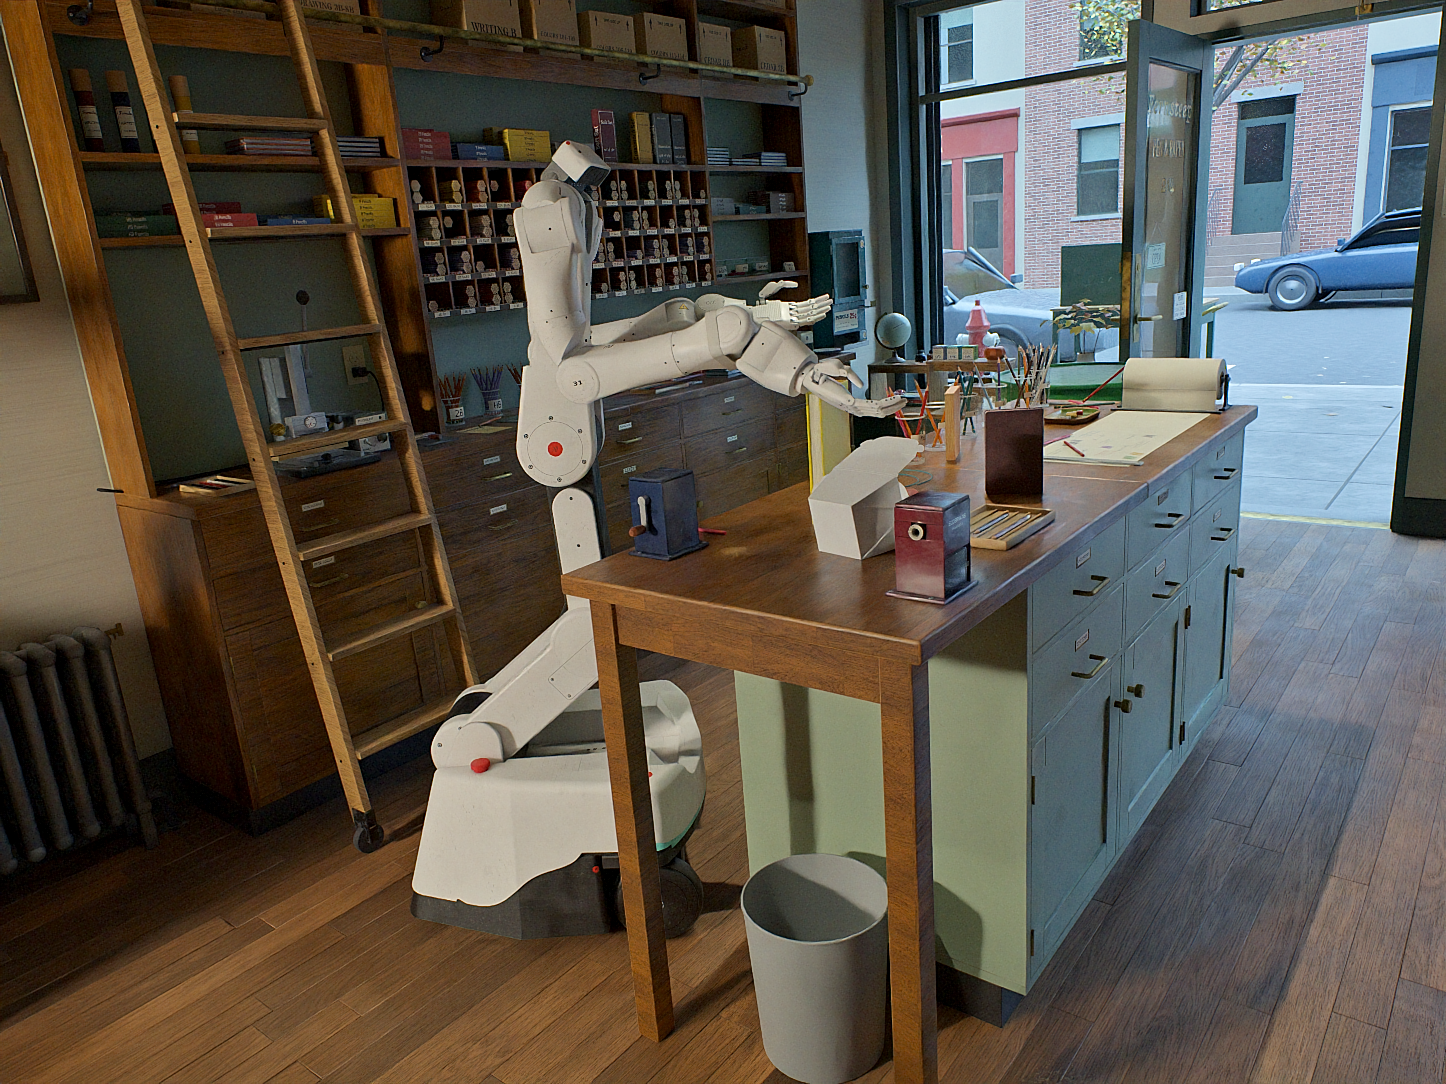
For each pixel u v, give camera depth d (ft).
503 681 7.742
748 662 5.032
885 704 4.550
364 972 7.091
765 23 14.845
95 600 8.935
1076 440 7.896
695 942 7.134
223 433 9.540
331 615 9.153
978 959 6.123
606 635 5.573
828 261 15.433
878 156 18.031
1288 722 9.534
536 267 5.883
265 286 9.700
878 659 4.552
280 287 9.815
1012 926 5.914
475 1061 6.217
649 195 12.665
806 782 6.602
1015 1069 5.850
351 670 9.398
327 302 10.206
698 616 4.976
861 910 6.254
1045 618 5.567
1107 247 22.372
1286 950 6.617
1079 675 5.968
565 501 6.931
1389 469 18.145
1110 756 6.779
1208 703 8.861
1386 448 19.682
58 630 8.733
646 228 12.681
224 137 9.261
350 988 6.942
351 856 8.526
